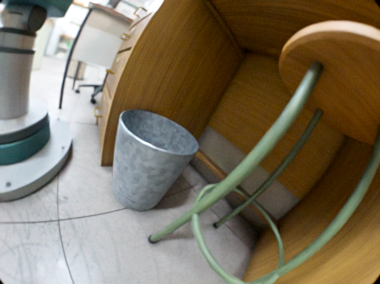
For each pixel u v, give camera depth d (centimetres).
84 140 46.8
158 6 20.2
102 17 35.9
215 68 49.8
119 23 45.1
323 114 18.1
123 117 30.8
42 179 18.2
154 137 46.8
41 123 21.4
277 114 46.6
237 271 25.3
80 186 28.9
